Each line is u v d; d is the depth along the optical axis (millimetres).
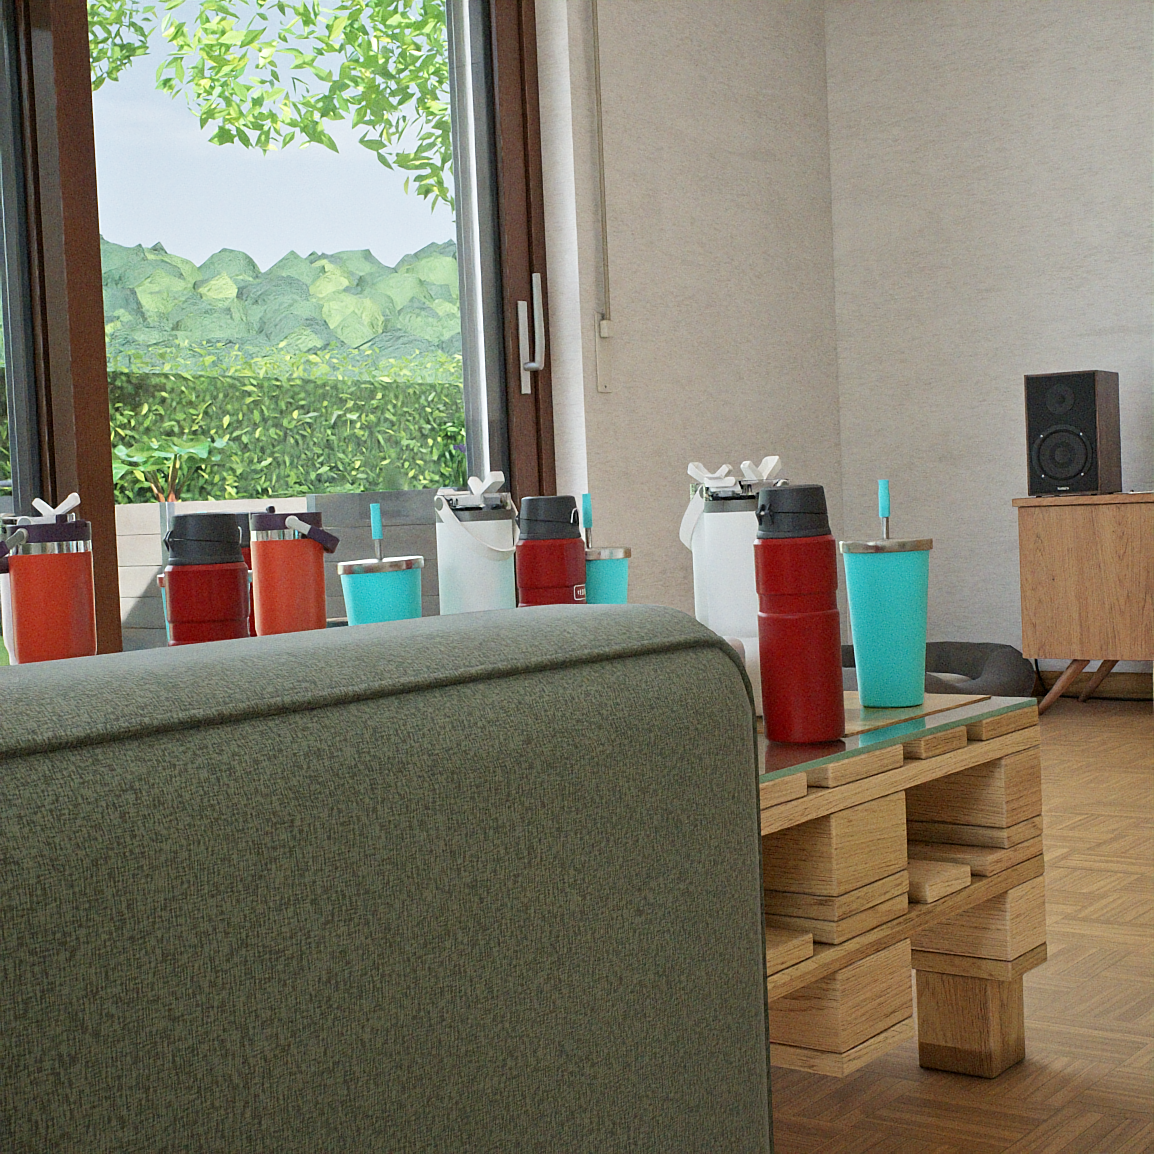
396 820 650
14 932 523
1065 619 4952
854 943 1697
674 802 791
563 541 2053
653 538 5050
